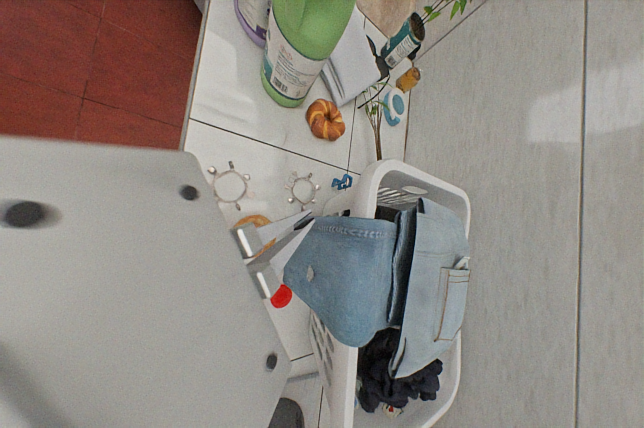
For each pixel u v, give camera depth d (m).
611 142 0.261
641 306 0.226
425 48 0.663
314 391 0.407
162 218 0.052
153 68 0.930
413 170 0.268
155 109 0.935
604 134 0.267
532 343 0.301
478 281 0.377
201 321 0.054
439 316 0.235
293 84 0.308
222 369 0.056
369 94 0.513
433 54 0.555
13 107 0.711
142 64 0.907
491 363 0.342
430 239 0.240
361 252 0.212
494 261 0.359
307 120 0.408
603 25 0.281
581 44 0.298
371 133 0.519
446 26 0.598
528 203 0.327
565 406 0.265
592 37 0.289
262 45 0.343
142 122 0.909
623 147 0.252
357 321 0.208
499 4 0.413
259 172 0.352
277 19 0.225
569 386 0.264
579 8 0.305
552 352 0.281
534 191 0.323
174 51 0.974
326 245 0.261
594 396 0.246
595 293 0.256
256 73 0.348
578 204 0.279
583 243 0.270
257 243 0.088
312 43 0.232
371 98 0.474
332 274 0.237
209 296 0.058
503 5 0.406
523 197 0.334
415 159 0.561
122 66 0.870
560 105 0.309
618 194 0.250
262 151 0.355
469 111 0.439
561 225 0.291
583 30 0.298
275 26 0.235
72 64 0.789
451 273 0.240
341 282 0.220
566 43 0.313
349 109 0.474
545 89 0.328
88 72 0.814
